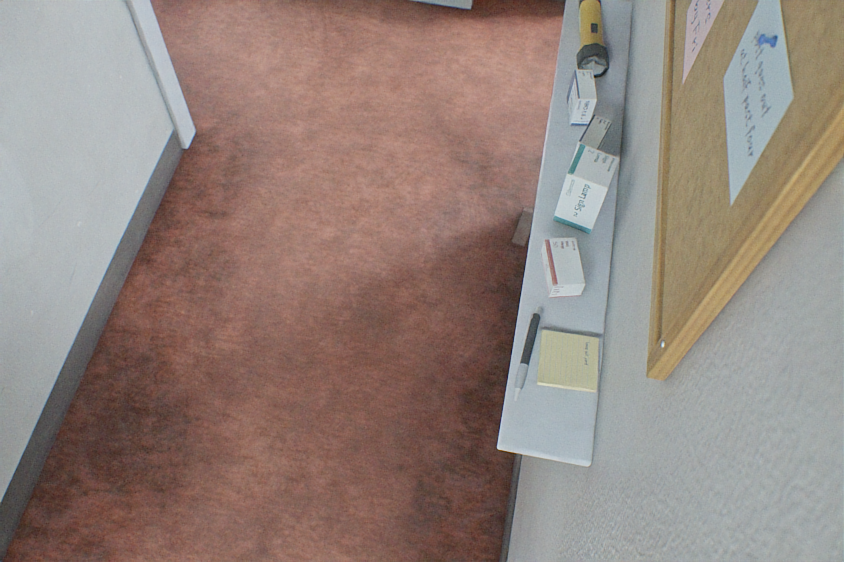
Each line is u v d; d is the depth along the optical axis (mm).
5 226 1562
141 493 1844
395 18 2686
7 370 1661
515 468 1891
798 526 358
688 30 757
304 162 2357
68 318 1882
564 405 950
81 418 1933
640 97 1059
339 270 2171
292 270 2166
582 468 974
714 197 568
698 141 646
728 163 547
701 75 677
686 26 779
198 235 2215
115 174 1984
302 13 2686
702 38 690
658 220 722
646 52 1076
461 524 1833
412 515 1840
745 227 467
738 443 456
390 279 2161
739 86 549
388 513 1841
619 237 1025
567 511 1024
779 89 462
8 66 1473
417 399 1987
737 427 463
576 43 1265
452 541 1812
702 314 545
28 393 1761
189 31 2629
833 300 366
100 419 1933
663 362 623
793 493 370
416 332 2082
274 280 2149
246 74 2534
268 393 1983
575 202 1031
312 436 1930
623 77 1230
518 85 2542
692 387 571
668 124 771
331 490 1864
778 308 434
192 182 2308
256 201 2280
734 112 550
